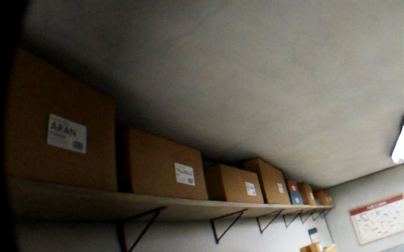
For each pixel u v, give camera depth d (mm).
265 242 1709
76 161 328
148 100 653
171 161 672
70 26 302
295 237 2413
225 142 1202
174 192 645
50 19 258
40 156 244
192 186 750
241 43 639
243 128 1140
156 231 745
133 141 522
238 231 1392
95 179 370
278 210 1736
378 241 4157
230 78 761
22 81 215
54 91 290
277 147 1568
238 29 586
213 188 974
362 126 1772
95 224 487
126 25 394
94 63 418
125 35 413
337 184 4334
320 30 725
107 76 477
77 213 377
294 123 1316
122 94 565
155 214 656
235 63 705
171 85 651
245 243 1420
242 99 909
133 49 460
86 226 453
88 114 380
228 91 822
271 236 1856
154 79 590
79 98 358
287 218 2391
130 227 624
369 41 868
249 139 1287
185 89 702
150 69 549
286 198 1793
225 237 1226
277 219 2119
